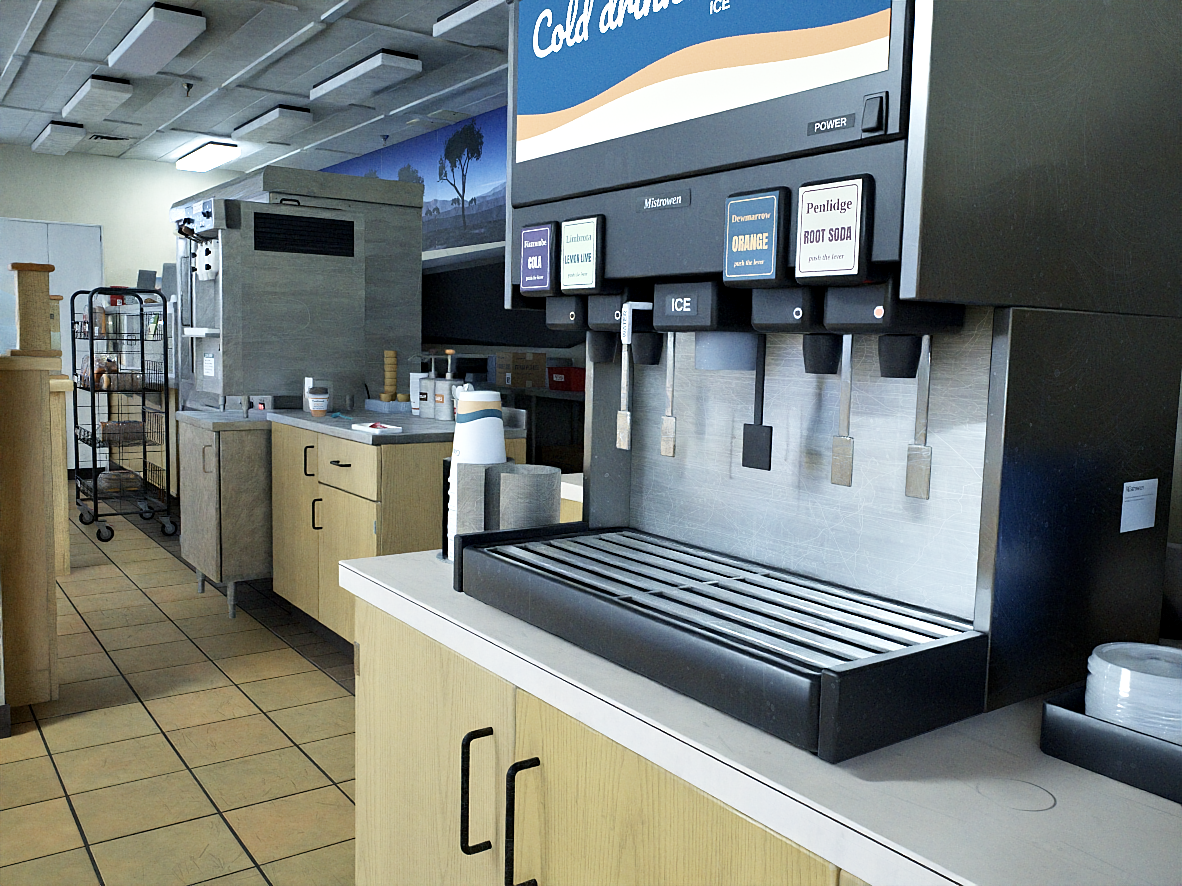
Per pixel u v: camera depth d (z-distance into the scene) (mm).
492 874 1173
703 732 851
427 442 3457
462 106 7619
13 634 3214
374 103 7589
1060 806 729
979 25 777
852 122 801
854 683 765
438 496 3502
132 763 2832
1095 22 872
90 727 3081
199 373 4567
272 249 4284
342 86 6687
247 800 2625
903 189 771
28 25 5774
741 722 876
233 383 4239
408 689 1343
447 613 1200
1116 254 931
